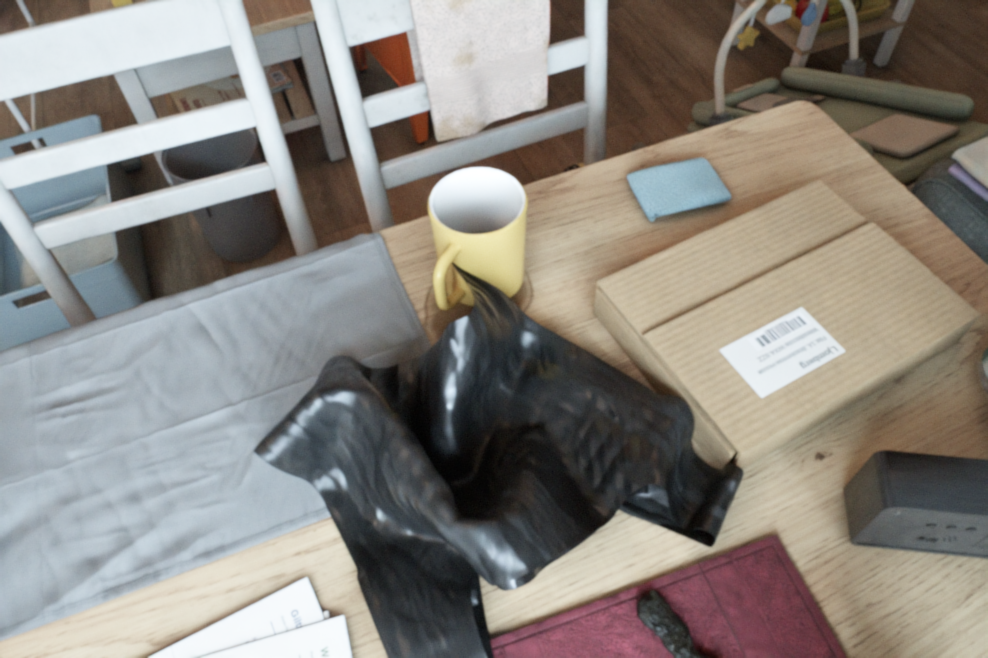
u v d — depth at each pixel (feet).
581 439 1.842
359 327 2.132
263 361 2.073
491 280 2.058
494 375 1.925
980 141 2.992
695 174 2.411
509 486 1.643
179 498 1.834
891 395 1.946
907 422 1.897
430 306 2.172
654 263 2.082
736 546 1.723
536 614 1.648
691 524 1.738
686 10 7.401
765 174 2.456
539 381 1.959
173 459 1.899
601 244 2.294
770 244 2.110
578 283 2.205
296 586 1.685
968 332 2.056
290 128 5.847
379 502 1.761
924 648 1.573
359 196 5.957
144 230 5.817
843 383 1.818
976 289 2.145
